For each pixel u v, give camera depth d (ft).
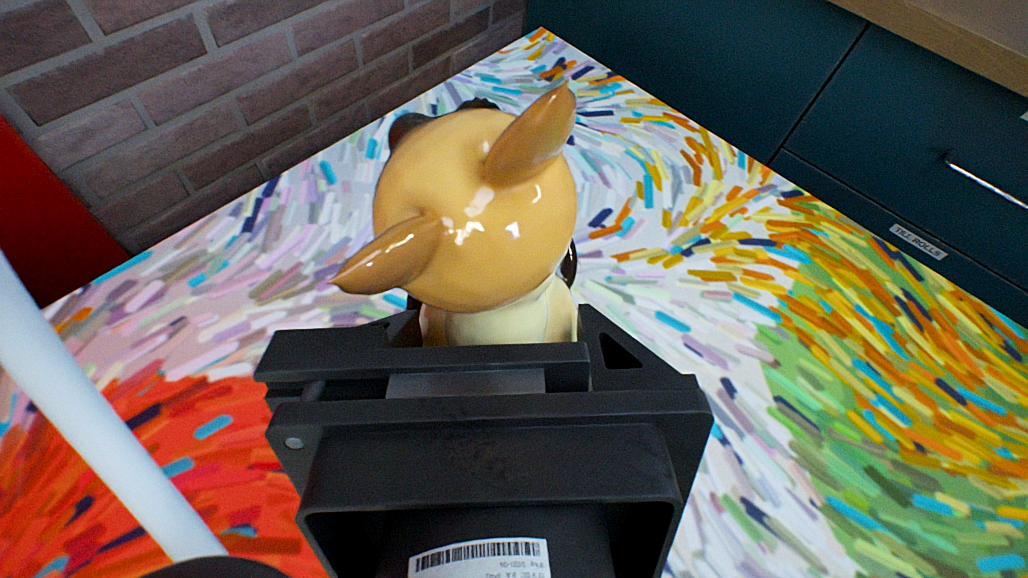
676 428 0.401
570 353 0.440
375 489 0.363
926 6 2.185
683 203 1.942
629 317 1.654
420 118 0.395
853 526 1.385
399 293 1.611
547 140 0.308
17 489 1.224
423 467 0.375
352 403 0.407
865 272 1.858
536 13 3.646
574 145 2.045
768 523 1.365
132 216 2.383
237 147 2.586
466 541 0.342
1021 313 2.744
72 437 0.261
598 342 0.566
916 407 1.593
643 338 1.619
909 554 1.362
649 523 0.441
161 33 2.009
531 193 0.348
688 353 1.608
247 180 2.760
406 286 0.371
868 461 1.485
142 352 1.428
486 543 0.339
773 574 1.301
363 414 0.398
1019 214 2.481
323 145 3.028
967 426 1.578
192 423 1.344
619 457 0.375
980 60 2.156
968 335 1.759
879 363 1.663
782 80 2.825
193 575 0.174
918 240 2.864
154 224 2.496
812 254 1.877
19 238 2.018
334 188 1.802
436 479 0.367
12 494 1.217
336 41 2.661
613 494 0.353
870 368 1.649
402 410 0.400
